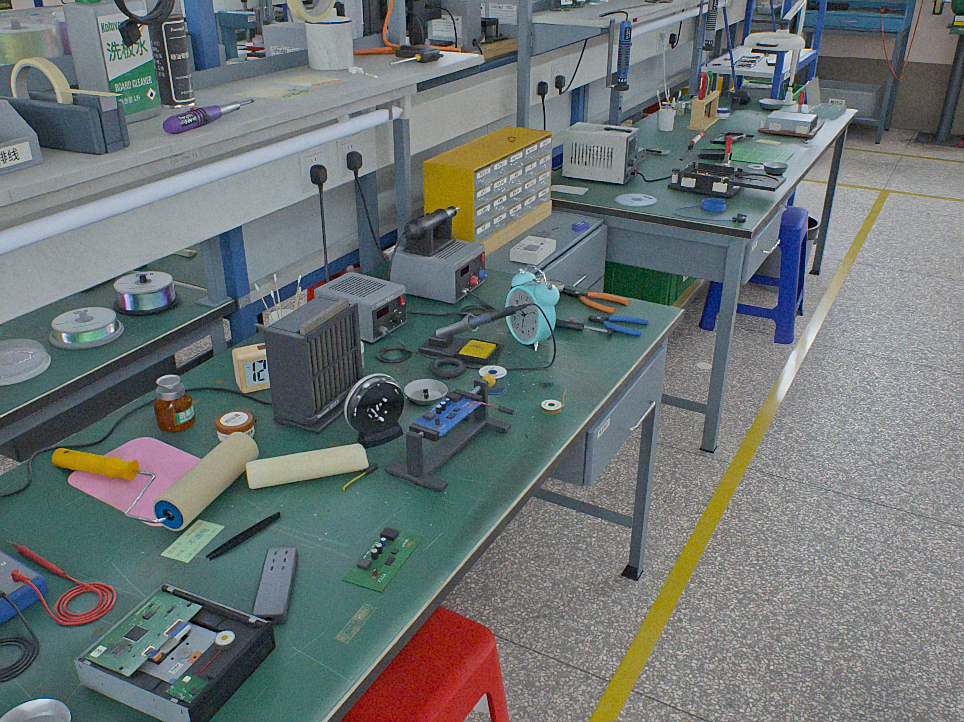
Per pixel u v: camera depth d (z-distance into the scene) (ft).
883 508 8.478
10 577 3.787
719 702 6.437
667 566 7.741
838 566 7.744
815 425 9.805
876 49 21.880
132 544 4.166
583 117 11.294
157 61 4.650
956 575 7.643
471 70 6.451
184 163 4.321
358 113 6.901
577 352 5.921
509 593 7.439
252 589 3.897
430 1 8.546
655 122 11.928
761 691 6.526
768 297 12.928
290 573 3.910
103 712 3.309
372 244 7.390
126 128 3.980
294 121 4.941
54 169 3.694
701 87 11.337
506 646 6.914
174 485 4.259
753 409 10.109
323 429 5.064
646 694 6.501
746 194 9.058
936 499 8.605
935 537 8.096
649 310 6.522
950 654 6.847
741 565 7.754
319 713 3.307
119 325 5.969
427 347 5.896
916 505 8.520
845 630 7.069
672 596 7.405
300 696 3.377
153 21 3.396
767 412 10.044
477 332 6.191
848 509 8.463
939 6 19.969
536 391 5.455
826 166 19.190
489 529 4.273
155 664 3.406
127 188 5.263
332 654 3.564
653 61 13.397
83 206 3.969
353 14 6.566
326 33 5.666
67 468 4.717
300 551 4.123
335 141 6.526
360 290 6.071
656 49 12.076
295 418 4.988
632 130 9.264
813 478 8.913
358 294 6.010
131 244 5.118
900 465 9.118
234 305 6.465
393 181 8.077
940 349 11.452
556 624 7.124
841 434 9.642
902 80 21.862
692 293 11.593
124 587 3.907
